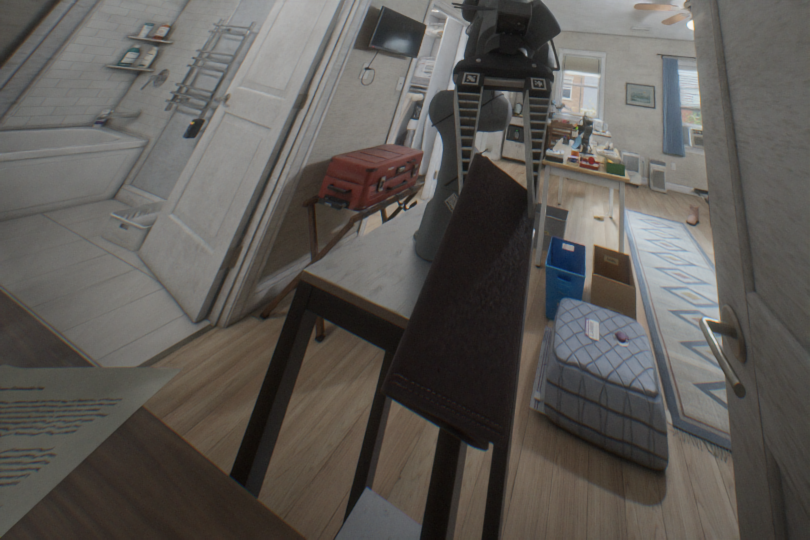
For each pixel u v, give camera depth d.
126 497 0.249
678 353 1.415
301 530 0.723
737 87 0.493
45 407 0.298
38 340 0.360
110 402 0.310
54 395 0.309
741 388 0.355
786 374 0.340
